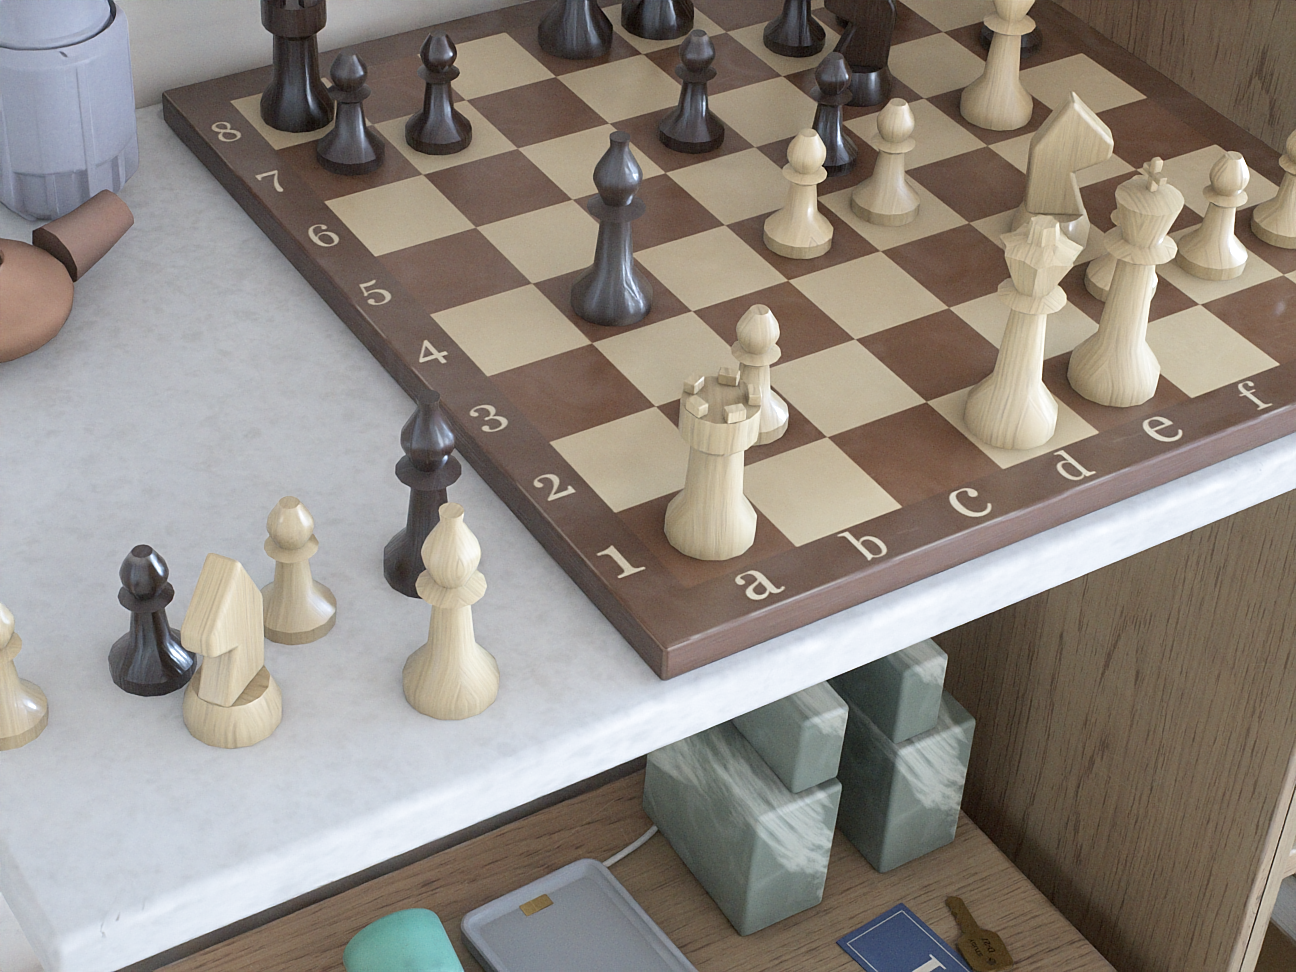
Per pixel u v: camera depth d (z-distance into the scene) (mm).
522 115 947
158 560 693
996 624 1308
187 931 661
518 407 803
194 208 910
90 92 861
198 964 1221
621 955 1229
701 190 912
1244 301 873
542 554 768
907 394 819
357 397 826
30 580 746
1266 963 1509
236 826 672
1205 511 819
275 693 700
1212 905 1219
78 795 678
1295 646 1106
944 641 1357
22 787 680
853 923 1264
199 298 866
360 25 1003
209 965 1221
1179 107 978
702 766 1232
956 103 971
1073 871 1316
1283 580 1100
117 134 881
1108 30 1090
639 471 780
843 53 960
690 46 912
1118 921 1294
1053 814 1316
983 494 780
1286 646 1112
